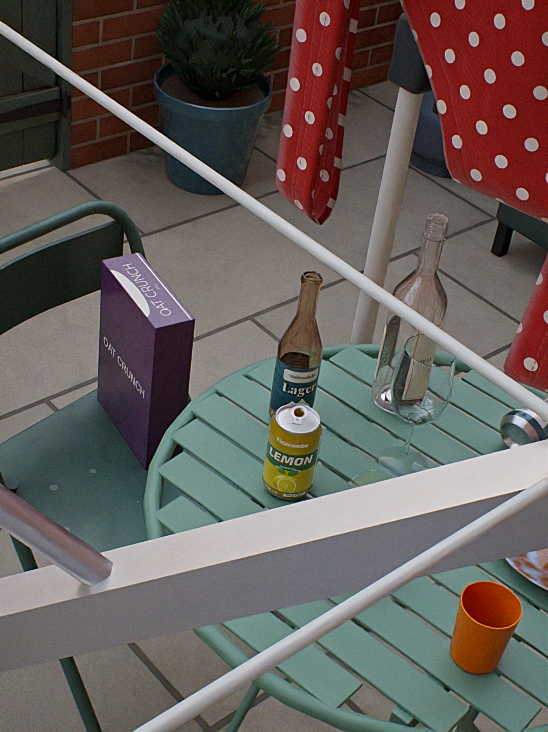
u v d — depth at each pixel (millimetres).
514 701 1299
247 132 3381
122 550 343
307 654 1318
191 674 2144
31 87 3301
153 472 1521
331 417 1645
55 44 3278
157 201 3433
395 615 1376
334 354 1772
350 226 3444
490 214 3592
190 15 3220
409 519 306
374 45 4123
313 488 1529
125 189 3466
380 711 2126
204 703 224
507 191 594
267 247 3304
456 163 608
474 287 3262
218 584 327
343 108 633
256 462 1555
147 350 1763
